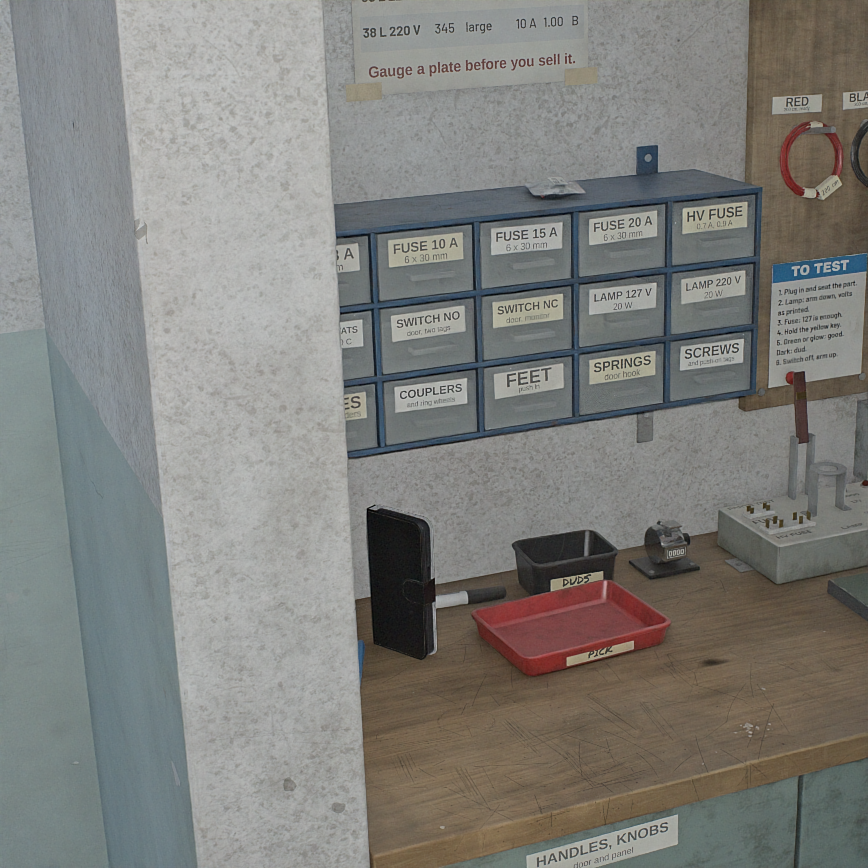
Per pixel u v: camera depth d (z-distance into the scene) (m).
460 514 2.029
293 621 1.253
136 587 1.378
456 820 1.508
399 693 1.758
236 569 1.221
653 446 2.107
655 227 1.824
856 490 2.156
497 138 1.897
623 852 1.584
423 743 1.650
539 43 1.875
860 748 1.641
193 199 1.125
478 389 1.801
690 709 1.700
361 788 1.322
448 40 1.833
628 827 1.578
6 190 1.705
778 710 1.691
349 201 1.852
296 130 1.138
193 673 1.234
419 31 1.817
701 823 1.612
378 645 1.874
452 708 1.721
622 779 1.568
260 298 1.165
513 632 1.887
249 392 1.183
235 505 1.205
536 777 1.578
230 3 1.094
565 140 1.931
